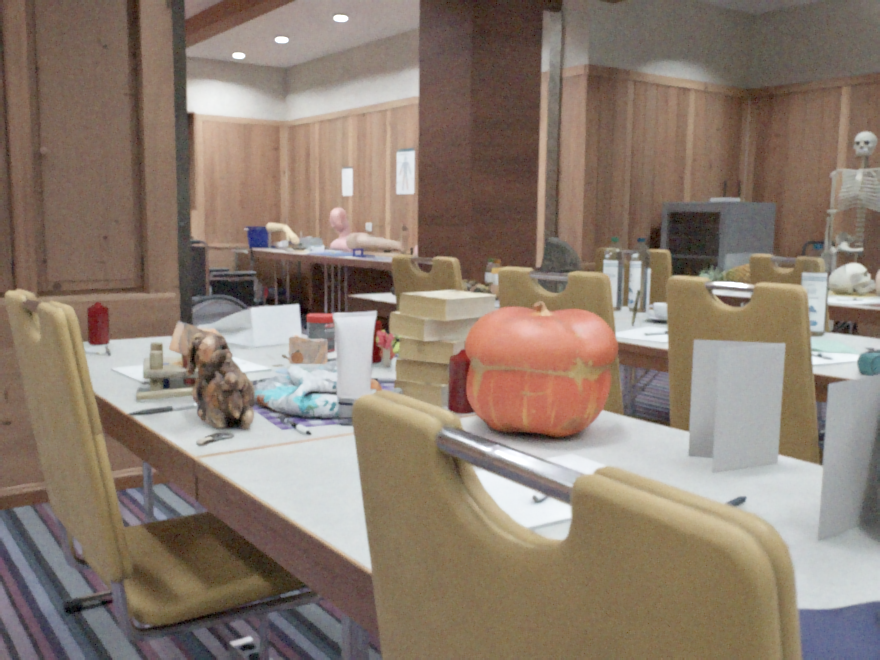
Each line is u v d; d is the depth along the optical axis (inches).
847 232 262.60
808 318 75.77
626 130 255.24
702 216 255.41
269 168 396.96
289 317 95.58
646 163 261.76
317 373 66.56
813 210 271.08
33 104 125.76
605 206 253.74
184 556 63.24
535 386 52.84
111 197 133.34
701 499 16.94
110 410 64.40
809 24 268.17
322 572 37.92
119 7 130.93
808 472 48.71
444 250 178.73
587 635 19.42
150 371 65.97
